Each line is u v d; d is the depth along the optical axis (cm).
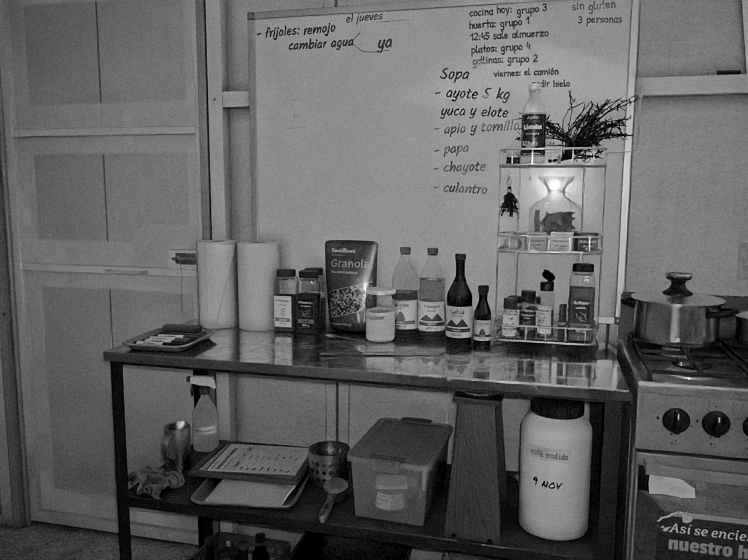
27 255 257.3
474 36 197.8
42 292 257.8
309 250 219.3
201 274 213.8
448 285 209.3
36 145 250.0
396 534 171.7
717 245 194.6
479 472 167.0
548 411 166.7
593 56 190.4
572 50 191.6
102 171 244.5
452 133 203.0
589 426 168.5
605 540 158.1
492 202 202.7
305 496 191.7
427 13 200.3
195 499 187.7
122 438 188.4
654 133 194.9
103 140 242.7
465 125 201.7
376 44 205.3
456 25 198.7
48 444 266.3
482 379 159.4
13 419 260.1
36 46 244.6
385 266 213.6
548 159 189.5
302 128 214.6
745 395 144.5
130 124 239.1
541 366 171.4
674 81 187.4
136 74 236.1
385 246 212.7
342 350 182.8
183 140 234.8
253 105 217.3
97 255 249.5
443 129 203.5
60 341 258.6
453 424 221.4
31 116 248.9
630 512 157.6
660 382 149.1
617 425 154.0
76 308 254.9
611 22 188.2
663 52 191.6
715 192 192.9
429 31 200.8
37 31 243.7
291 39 211.7
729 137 190.2
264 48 214.3
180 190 237.6
